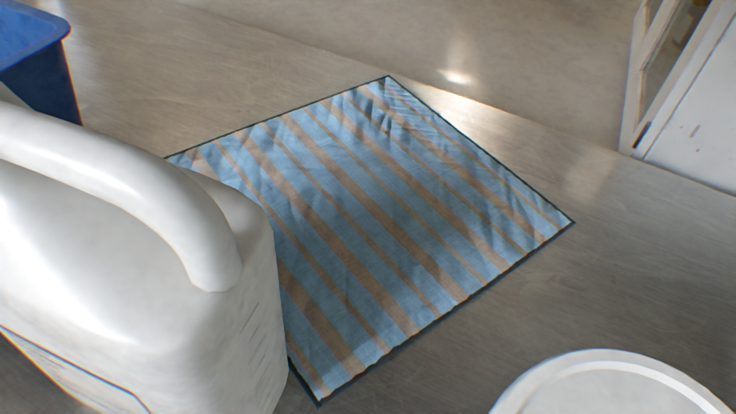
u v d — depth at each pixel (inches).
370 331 16.48
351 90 26.21
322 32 47.58
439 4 54.31
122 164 6.91
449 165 22.71
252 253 8.87
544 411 9.53
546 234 20.24
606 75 46.88
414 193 21.26
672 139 26.15
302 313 16.80
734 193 26.36
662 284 18.93
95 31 28.65
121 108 23.73
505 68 45.85
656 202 22.26
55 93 19.42
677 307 18.20
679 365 16.47
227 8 49.63
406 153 23.03
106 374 8.77
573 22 54.56
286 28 47.59
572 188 22.42
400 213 20.38
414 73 43.78
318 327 16.48
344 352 15.93
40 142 7.06
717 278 19.35
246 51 28.21
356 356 15.87
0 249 7.73
